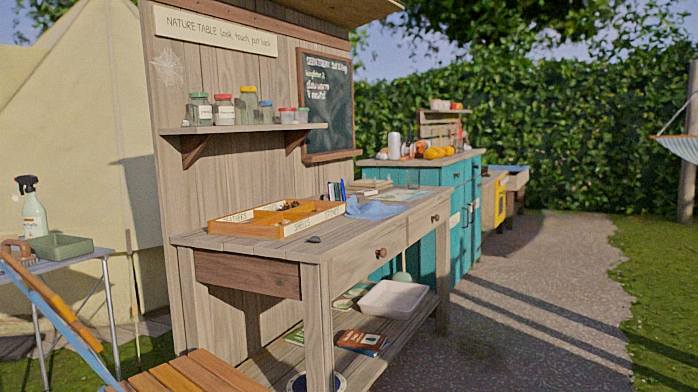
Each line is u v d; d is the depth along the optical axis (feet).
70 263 4.816
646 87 15.759
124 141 9.658
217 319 5.409
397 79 20.285
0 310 8.231
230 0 5.349
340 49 7.671
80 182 8.901
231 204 5.528
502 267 11.122
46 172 9.035
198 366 4.098
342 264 4.199
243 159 5.680
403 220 5.532
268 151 6.111
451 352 7.128
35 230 5.462
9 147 9.382
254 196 5.900
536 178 18.085
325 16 7.129
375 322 6.664
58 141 9.591
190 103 4.892
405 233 5.614
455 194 8.744
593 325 7.866
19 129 9.706
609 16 16.852
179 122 4.774
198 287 4.772
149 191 9.067
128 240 8.092
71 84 10.715
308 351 4.093
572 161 17.346
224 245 4.325
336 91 7.524
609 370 6.461
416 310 7.035
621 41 16.265
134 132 10.001
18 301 8.248
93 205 8.540
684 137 13.232
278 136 6.290
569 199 17.672
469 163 9.657
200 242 4.457
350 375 5.280
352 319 6.793
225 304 5.518
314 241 4.133
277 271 4.161
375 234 4.826
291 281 4.100
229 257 4.433
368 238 4.674
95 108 10.215
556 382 6.217
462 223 9.340
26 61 10.631
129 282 8.464
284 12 6.277
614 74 16.631
